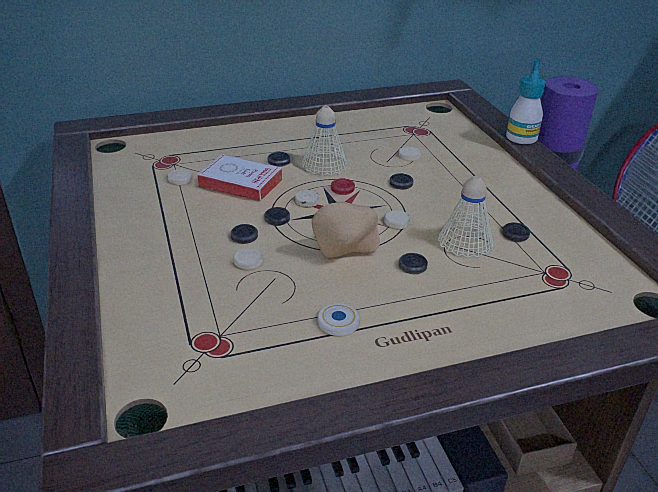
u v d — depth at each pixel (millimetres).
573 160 1184
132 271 707
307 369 595
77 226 750
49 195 1062
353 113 1050
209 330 635
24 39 924
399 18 1067
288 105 1036
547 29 1157
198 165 901
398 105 1078
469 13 1097
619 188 1168
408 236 771
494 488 802
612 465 818
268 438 516
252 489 780
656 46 1245
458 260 735
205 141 960
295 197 823
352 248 723
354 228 693
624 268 728
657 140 1380
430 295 684
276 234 769
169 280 696
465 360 608
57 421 525
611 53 1224
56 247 716
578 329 646
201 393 570
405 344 624
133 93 1010
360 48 1076
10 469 1209
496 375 575
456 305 672
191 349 613
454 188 863
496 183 876
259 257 718
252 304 667
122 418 568
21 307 1160
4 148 1000
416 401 549
